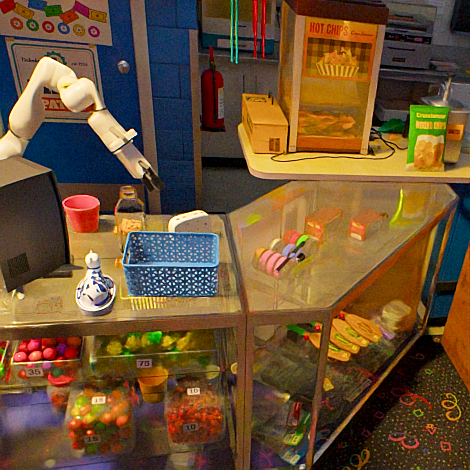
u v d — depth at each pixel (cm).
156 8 326.5
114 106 351.7
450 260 314.4
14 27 312.8
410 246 230.3
